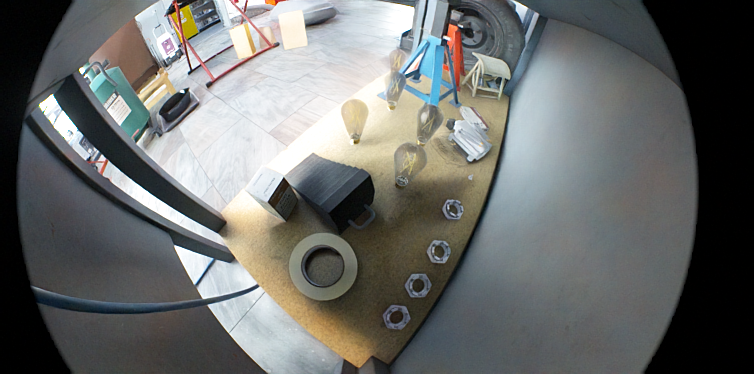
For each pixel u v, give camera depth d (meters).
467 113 0.544
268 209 0.360
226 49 1.541
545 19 0.289
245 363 0.173
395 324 0.295
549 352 0.059
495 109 0.606
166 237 0.266
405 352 0.286
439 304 0.332
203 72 1.310
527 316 0.112
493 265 0.245
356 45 1.308
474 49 0.791
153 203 0.639
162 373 0.055
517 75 0.564
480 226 0.401
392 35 1.474
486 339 0.143
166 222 0.288
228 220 0.396
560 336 0.060
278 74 1.094
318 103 0.912
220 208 0.639
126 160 0.136
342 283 0.323
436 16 0.340
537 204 0.209
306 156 0.481
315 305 0.318
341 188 0.323
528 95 0.443
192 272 0.511
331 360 0.413
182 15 2.193
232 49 1.539
